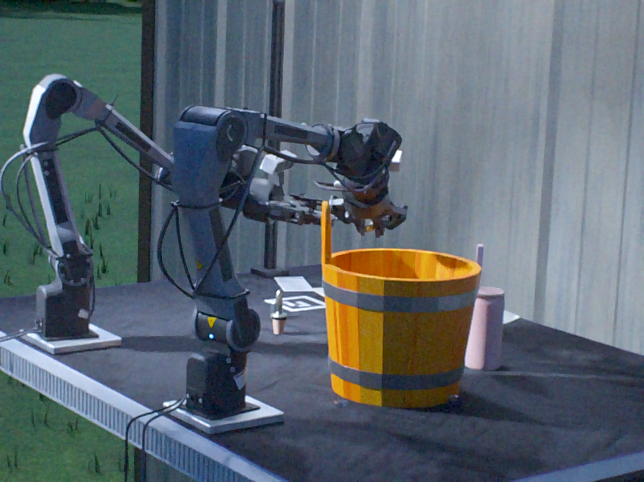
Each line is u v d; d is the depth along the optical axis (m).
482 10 3.150
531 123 3.060
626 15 2.835
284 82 3.727
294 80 3.718
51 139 2.496
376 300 2.248
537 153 3.026
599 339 2.952
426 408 2.295
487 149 3.172
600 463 2.083
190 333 2.687
